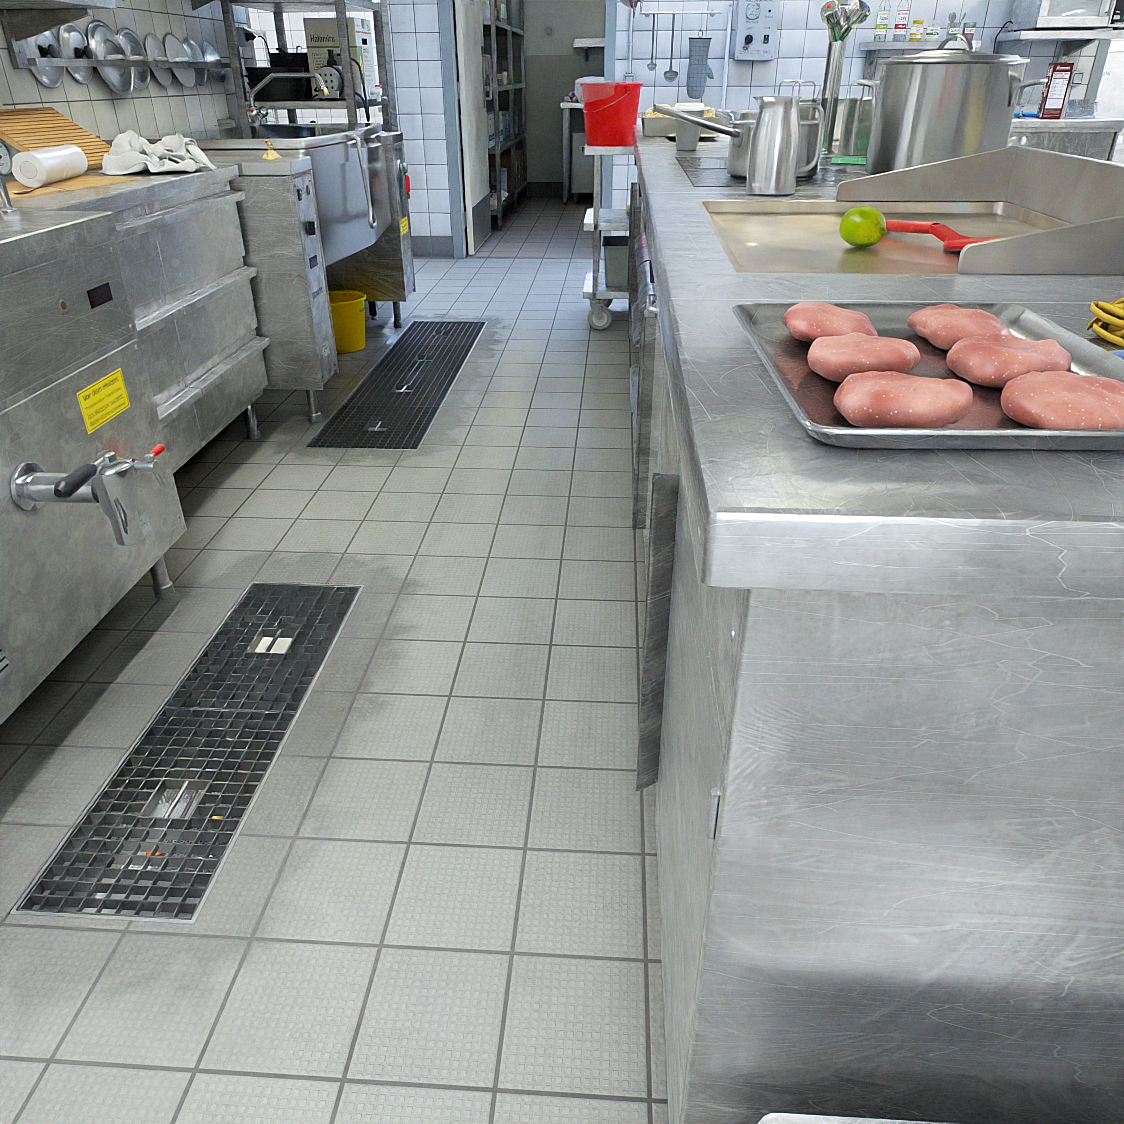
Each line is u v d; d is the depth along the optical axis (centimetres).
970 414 58.2
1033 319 75.0
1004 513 45.7
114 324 180.9
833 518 46.0
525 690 183.2
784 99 155.5
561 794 156.8
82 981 124.9
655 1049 115.8
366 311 476.8
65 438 165.7
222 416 271.3
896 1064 72.6
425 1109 109.2
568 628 203.6
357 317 401.0
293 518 254.8
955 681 52.8
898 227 132.3
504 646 197.4
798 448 53.7
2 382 148.2
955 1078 73.0
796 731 55.5
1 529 149.0
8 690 151.9
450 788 158.2
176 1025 119.0
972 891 61.7
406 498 266.4
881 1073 73.3
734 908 64.3
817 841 60.3
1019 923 63.0
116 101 327.8
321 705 179.2
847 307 78.7
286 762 164.4
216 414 267.2
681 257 109.4
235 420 327.4
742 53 529.9
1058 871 60.2
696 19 530.3
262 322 298.2
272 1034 117.8
